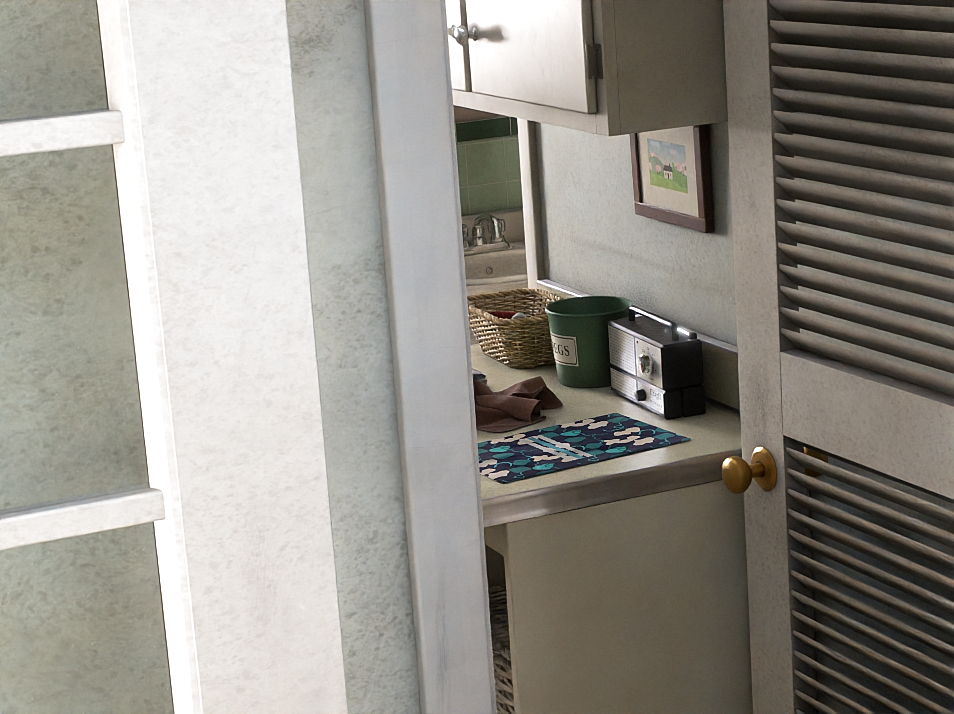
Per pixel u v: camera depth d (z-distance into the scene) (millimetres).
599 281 3793
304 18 1637
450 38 3408
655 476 3116
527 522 3045
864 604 2878
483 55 3299
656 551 3141
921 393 2694
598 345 3558
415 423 1721
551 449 3234
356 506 1730
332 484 1718
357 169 1677
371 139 1677
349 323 1698
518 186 5541
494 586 3599
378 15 1645
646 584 3145
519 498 3031
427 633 1760
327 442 1709
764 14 2860
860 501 2847
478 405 3455
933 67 2569
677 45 3003
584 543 3090
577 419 3396
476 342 5056
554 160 3886
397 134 1669
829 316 3110
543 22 3084
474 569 1773
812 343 2895
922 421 2687
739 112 2954
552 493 3052
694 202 3400
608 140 3675
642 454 3179
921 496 2963
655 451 3190
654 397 3382
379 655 1763
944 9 2523
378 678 1766
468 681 1788
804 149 2855
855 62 2716
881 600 2869
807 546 3018
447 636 1769
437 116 1685
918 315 2703
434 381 1723
